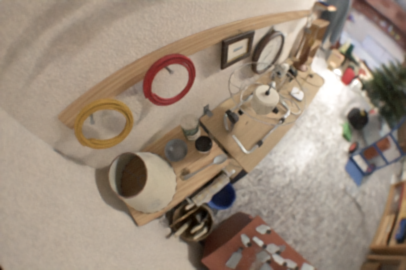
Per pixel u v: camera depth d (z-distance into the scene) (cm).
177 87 50.6
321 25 79.6
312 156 137.4
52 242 8.0
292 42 92.9
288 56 106.6
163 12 28.3
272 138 68.8
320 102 179.5
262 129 71.5
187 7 31.1
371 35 198.0
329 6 66.5
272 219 105.5
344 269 53.0
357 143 123.0
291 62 103.5
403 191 61.8
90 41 21.0
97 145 31.8
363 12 171.5
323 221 96.8
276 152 141.7
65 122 25.0
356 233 77.0
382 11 120.8
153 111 50.2
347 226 86.2
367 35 202.4
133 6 22.6
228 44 46.2
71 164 31.1
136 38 28.6
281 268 43.2
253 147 64.5
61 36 15.2
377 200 91.5
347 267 53.0
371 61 194.3
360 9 173.6
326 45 249.4
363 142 142.1
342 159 132.2
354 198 103.0
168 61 32.8
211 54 50.2
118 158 43.6
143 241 38.7
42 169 17.3
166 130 64.1
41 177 15.7
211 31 40.4
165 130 63.6
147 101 45.1
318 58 244.4
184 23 34.3
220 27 41.4
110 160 49.3
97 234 22.2
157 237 50.1
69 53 18.7
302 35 94.9
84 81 25.3
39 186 13.7
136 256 28.0
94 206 29.9
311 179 123.6
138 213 45.4
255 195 119.1
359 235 73.8
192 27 36.9
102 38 22.7
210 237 86.5
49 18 10.9
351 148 131.4
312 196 113.6
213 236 84.3
